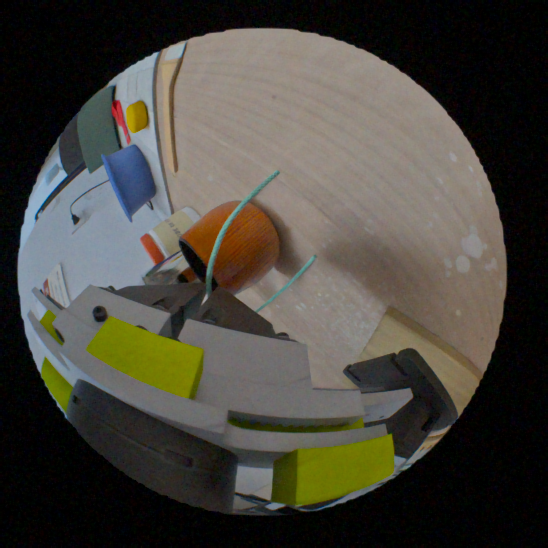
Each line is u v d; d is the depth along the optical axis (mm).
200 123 169
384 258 124
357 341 208
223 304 101
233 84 108
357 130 83
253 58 78
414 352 124
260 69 85
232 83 108
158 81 149
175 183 320
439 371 108
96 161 448
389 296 139
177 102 164
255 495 291
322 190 131
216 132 164
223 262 159
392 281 129
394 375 149
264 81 93
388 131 70
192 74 117
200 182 251
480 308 67
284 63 72
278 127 118
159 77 141
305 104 91
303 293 235
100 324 53
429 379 112
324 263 177
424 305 114
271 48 63
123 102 270
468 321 80
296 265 211
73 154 336
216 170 207
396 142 71
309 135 107
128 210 387
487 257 53
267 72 85
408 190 83
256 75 91
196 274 215
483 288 62
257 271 179
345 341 228
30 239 459
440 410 105
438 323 108
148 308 68
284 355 65
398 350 143
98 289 66
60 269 468
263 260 177
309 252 183
